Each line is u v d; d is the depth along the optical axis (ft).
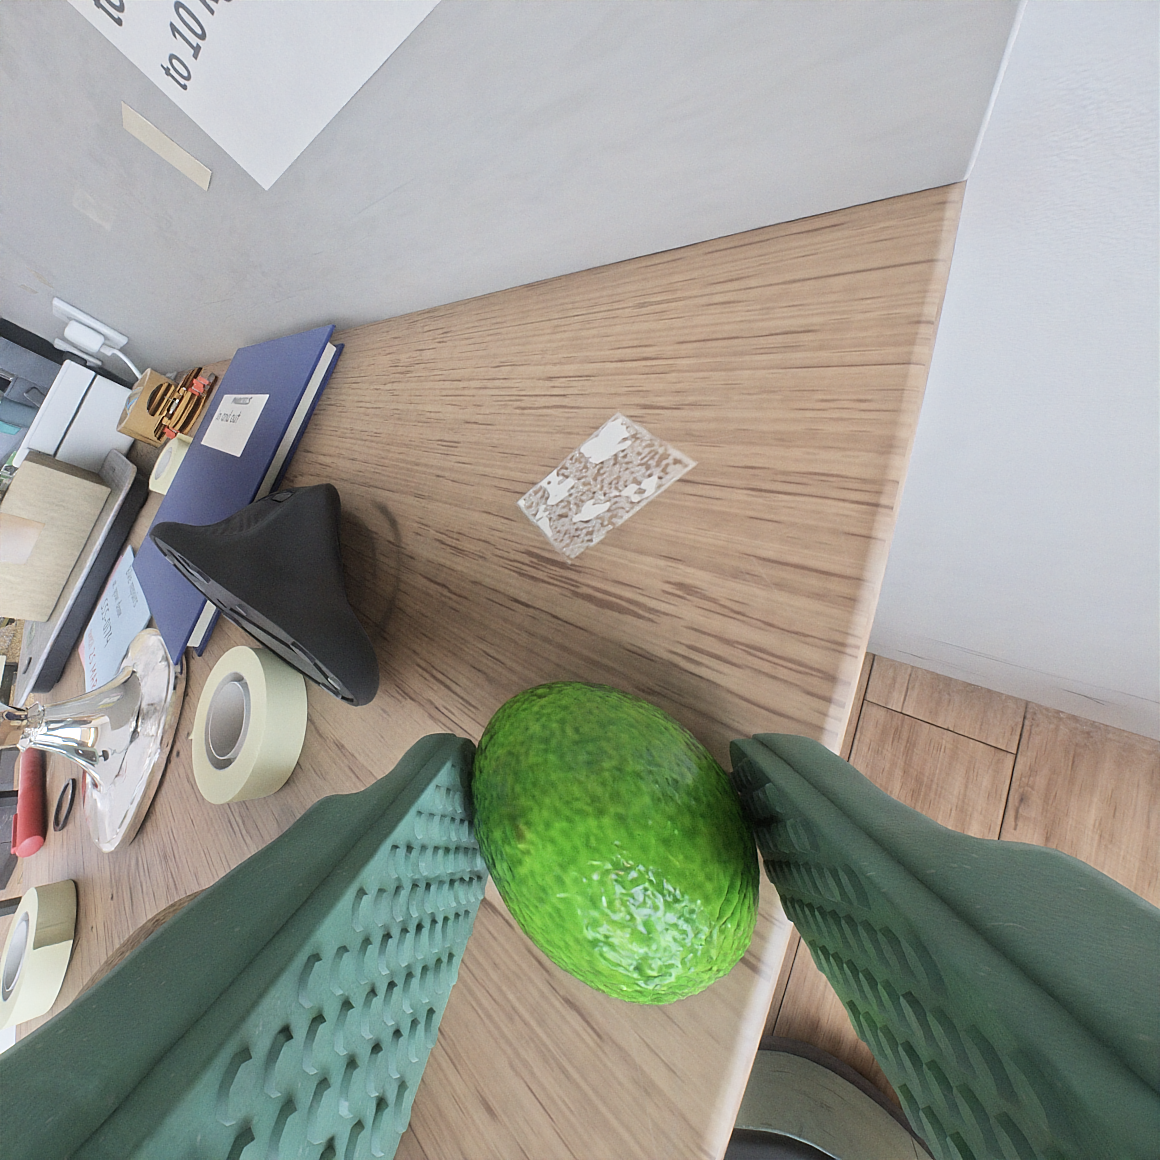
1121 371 0.361
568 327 0.446
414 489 0.519
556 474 0.391
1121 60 0.213
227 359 1.417
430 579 0.448
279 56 0.364
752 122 0.278
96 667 1.102
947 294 0.366
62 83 0.495
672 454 0.326
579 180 0.366
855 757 1.889
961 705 1.737
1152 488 0.460
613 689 0.228
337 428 0.712
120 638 1.051
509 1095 0.248
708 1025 0.207
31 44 0.455
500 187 0.404
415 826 0.174
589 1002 0.241
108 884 0.673
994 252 0.322
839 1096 1.365
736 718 0.245
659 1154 0.201
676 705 0.267
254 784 0.450
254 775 0.445
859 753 1.885
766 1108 1.338
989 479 0.562
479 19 0.285
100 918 0.651
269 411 0.798
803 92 0.253
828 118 0.260
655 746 0.181
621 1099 0.217
